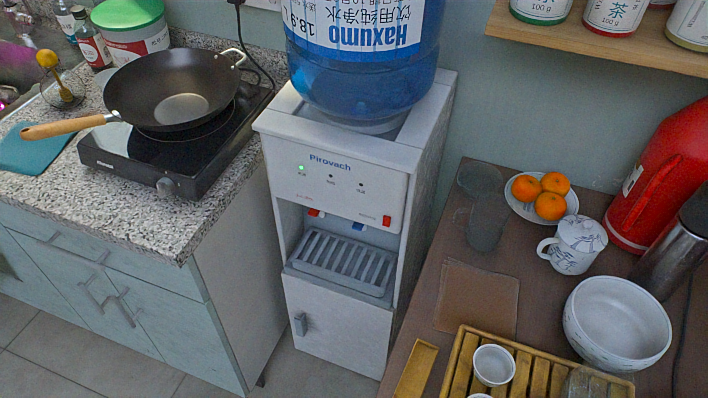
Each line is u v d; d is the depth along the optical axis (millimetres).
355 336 1326
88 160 956
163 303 1082
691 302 895
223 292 1050
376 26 682
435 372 805
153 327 1240
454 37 981
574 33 684
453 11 944
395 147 834
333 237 1227
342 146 835
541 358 759
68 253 971
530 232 1003
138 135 958
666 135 812
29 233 1091
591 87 946
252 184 1035
